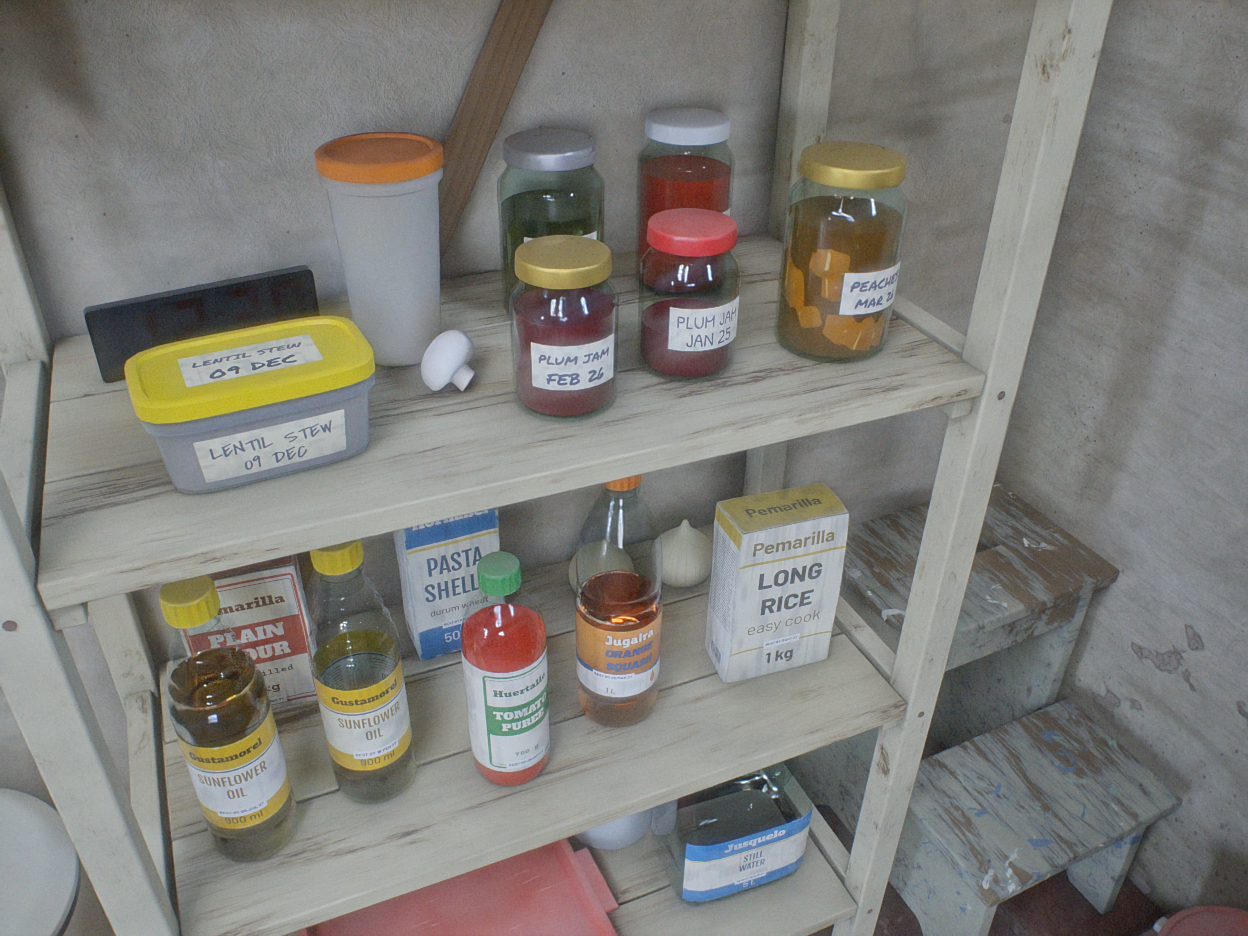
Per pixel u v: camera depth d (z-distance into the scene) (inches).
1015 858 45.20
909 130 43.19
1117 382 48.54
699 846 44.47
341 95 33.27
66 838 36.64
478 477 26.61
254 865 33.33
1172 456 46.49
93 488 25.88
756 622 39.32
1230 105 40.20
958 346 33.58
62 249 32.17
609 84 36.80
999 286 30.69
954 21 41.30
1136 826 46.85
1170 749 50.11
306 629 37.58
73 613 23.72
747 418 29.39
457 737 38.16
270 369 25.37
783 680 40.94
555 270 26.59
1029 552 49.52
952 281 48.72
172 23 30.21
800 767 58.71
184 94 31.34
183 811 35.05
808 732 38.65
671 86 37.81
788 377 31.53
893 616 45.52
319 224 35.15
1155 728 50.75
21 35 28.77
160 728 40.10
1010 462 56.60
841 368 32.10
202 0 30.22
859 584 47.38
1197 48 40.96
